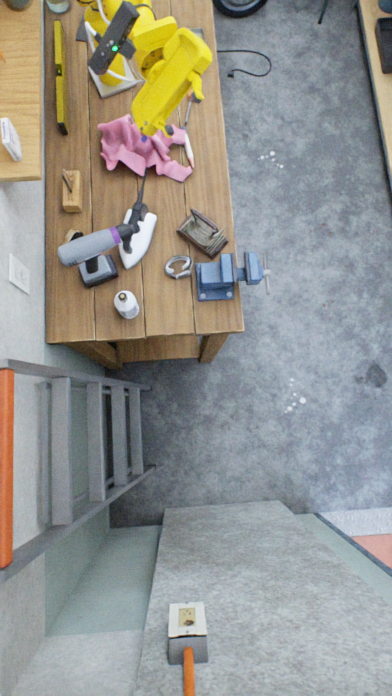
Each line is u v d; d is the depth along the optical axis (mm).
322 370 2014
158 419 1965
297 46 2375
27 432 960
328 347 2037
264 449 1941
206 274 1077
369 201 2189
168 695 653
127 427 1957
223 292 1139
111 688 784
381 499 1901
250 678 680
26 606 888
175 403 1980
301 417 1971
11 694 787
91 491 1205
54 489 982
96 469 1214
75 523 992
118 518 1879
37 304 1090
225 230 1187
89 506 1144
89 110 1264
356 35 2391
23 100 879
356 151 2246
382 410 1979
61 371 995
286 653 740
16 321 938
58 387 1026
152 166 1225
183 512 1796
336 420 1969
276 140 2256
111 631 989
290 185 2205
